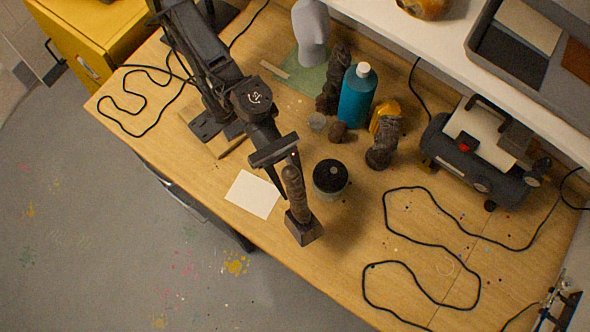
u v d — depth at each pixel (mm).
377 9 663
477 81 615
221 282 1854
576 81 620
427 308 965
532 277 988
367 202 1063
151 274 1859
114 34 1197
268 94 727
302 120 1146
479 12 668
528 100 605
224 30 1258
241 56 1222
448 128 912
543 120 592
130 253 1893
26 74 2135
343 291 982
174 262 1883
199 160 1101
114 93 1176
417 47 636
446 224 1042
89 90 1940
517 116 604
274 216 1048
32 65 2019
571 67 625
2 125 2139
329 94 1149
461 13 665
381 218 1048
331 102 1121
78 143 2099
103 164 2056
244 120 795
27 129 2130
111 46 1181
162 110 1149
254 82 726
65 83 2239
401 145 1122
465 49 603
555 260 1003
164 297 1822
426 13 634
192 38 787
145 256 1889
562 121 593
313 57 1182
